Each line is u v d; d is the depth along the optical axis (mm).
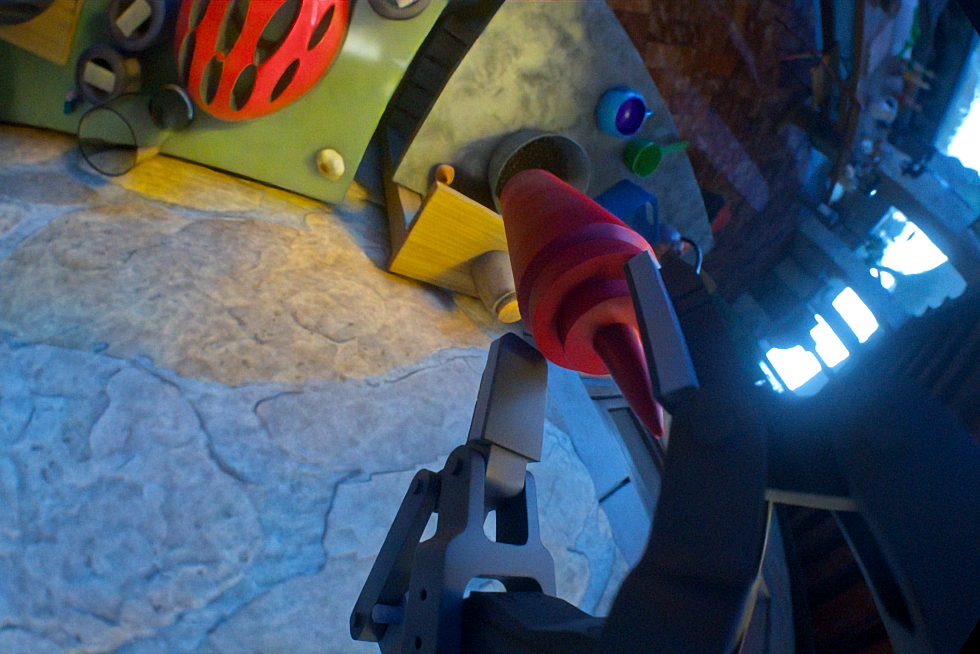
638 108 456
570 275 74
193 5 105
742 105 1243
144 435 129
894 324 1652
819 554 920
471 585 216
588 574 288
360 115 340
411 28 262
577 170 525
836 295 9660
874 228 2266
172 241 225
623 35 349
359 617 56
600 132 521
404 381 331
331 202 435
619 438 944
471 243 422
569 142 457
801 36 743
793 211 2518
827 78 655
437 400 342
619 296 67
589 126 505
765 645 377
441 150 482
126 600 63
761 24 751
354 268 399
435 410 331
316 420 235
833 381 2940
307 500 191
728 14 744
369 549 188
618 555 333
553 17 318
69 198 141
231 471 164
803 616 536
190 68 158
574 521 333
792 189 2126
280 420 215
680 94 1171
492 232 416
